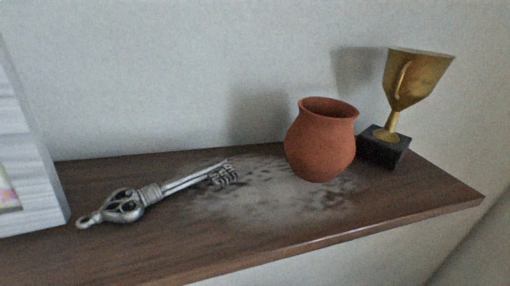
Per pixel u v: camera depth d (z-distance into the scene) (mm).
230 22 259
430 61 254
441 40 372
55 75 233
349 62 337
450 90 444
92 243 190
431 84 273
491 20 385
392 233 704
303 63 315
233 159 314
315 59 317
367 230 239
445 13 348
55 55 225
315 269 658
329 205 256
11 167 172
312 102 285
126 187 226
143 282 168
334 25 301
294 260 590
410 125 460
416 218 264
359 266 755
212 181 254
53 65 229
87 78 243
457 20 362
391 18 322
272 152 339
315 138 247
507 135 613
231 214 231
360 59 341
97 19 221
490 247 891
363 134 339
